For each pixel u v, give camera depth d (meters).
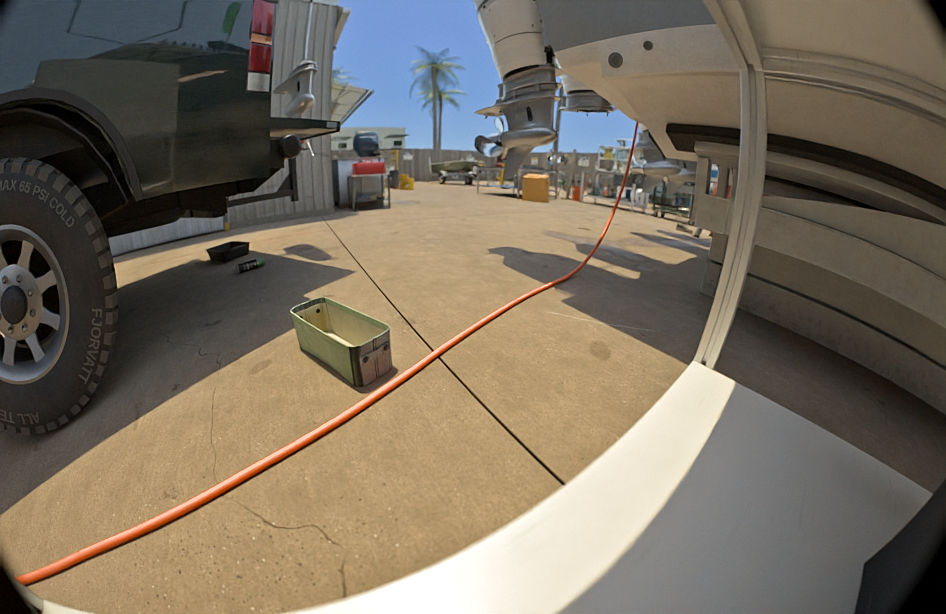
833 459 0.189
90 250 0.431
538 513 0.269
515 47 1.479
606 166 11.504
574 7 0.925
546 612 0.161
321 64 3.347
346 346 0.752
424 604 0.172
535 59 1.465
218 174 0.854
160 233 2.768
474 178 16.670
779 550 0.128
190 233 3.039
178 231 2.926
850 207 0.472
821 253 0.603
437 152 15.003
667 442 0.340
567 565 0.206
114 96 0.373
